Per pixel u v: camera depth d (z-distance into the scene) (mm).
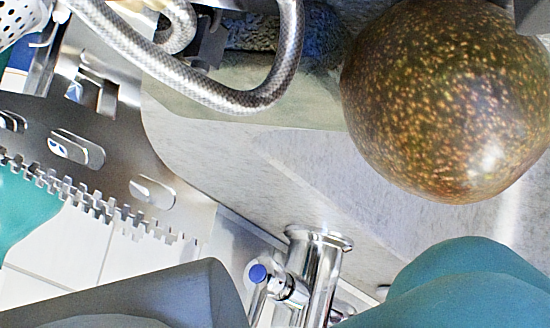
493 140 340
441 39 344
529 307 91
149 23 355
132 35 319
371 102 355
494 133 339
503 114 339
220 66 421
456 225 897
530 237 951
